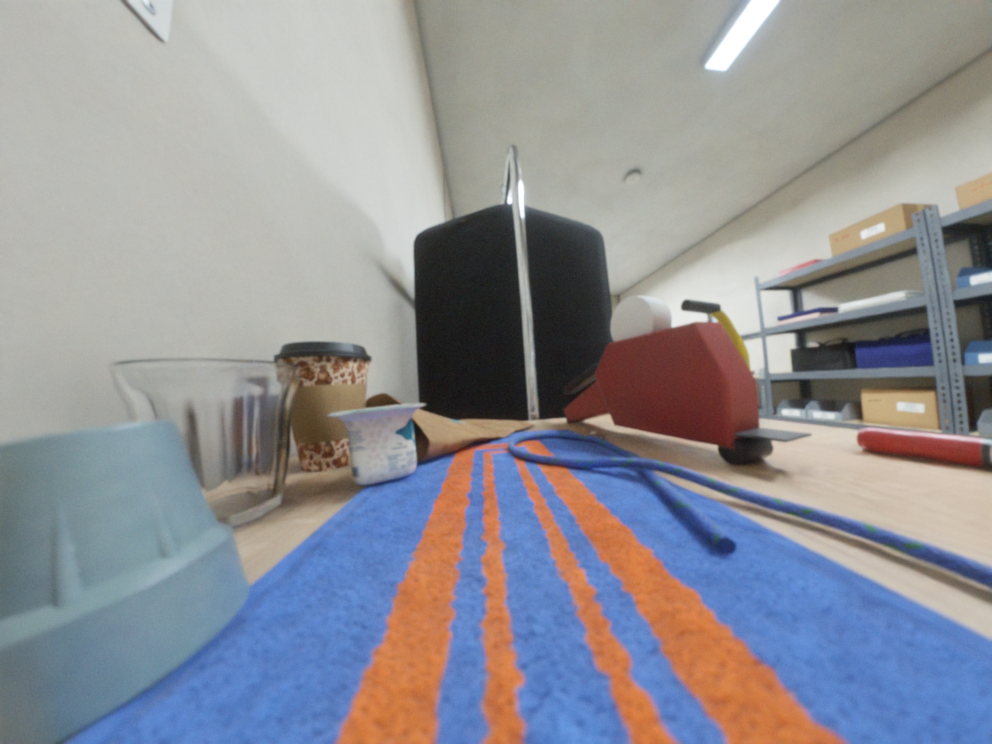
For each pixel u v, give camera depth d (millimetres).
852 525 80
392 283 619
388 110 616
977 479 108
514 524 106
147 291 143
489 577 76
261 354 229
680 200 2293
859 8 974
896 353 1381
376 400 271
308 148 303
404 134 765
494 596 68
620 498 121
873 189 1567
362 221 459
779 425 256
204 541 60
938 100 1262
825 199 1827
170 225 156
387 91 610
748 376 169
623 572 73
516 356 640
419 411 245
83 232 116
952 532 77
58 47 105
